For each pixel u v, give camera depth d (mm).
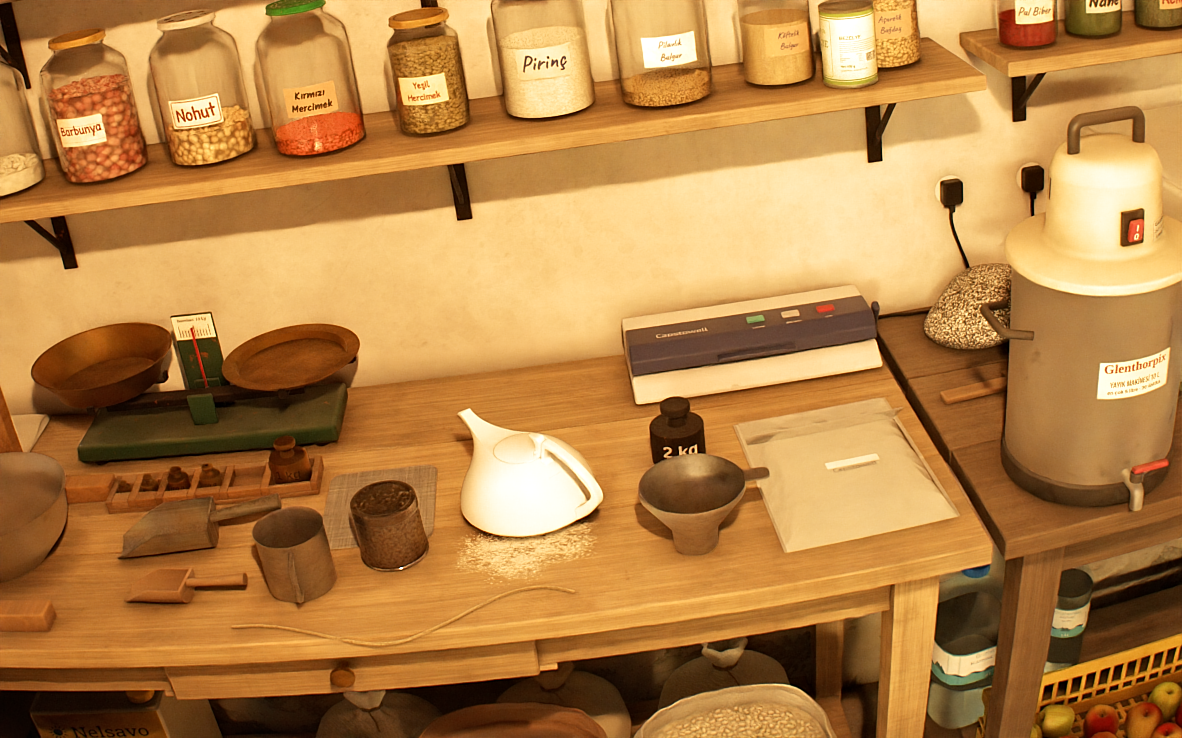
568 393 1830
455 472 1661
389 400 1891
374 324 1929
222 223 1882
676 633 1408
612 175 1850
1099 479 1298
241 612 1406
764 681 1905
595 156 1841
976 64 1790
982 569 1797
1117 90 1798
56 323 1940
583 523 1497
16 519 1633
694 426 1578
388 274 1903
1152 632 1927
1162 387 1265
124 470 1776
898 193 1853
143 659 1356
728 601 1315
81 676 1449
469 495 1499
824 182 1849
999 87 1800
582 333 1929
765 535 1407
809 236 1876
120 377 1833
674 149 1836
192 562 1522
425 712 1969
